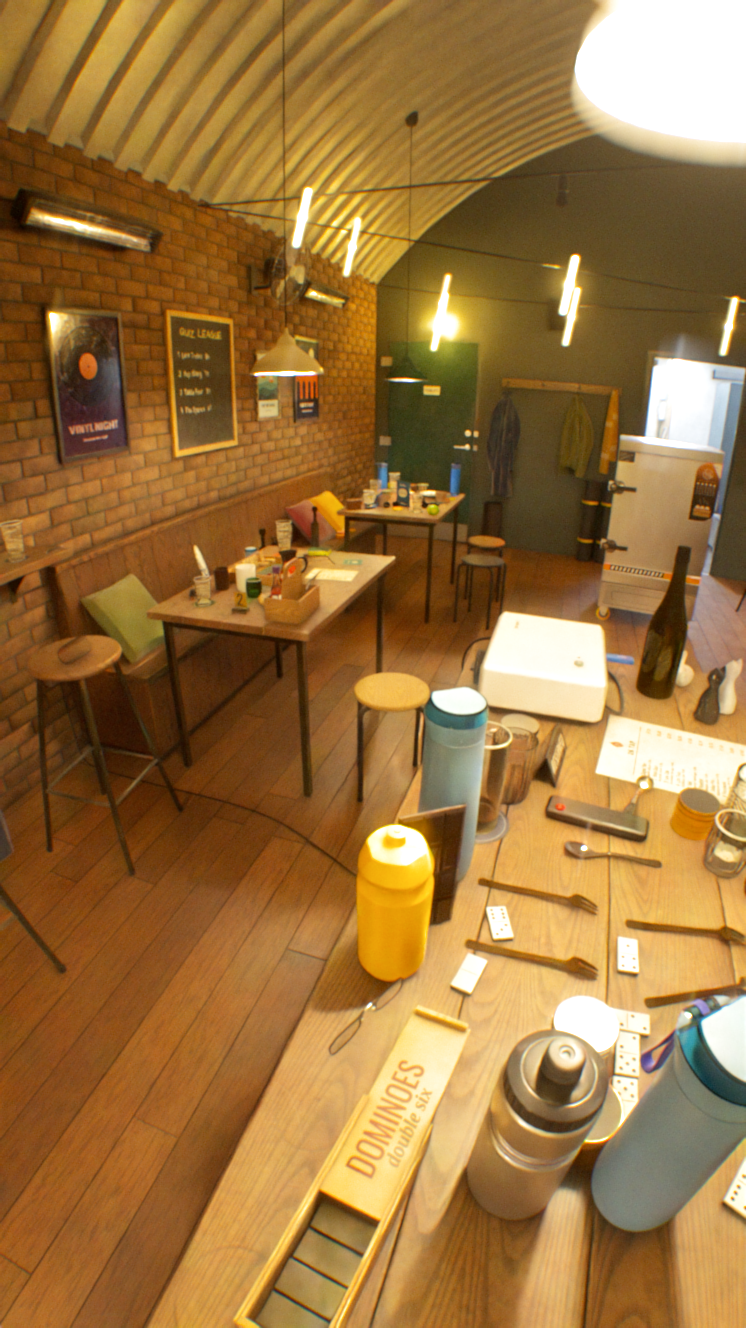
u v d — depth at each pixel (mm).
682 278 4531
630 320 4841
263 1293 325
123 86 1813
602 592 4254
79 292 2172
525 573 5384
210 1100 1346
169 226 2565
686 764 963
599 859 769
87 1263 979
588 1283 346
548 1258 364
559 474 5640
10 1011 1514
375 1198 378
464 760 639
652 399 8808
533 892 713
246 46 2018
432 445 5951
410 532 6436
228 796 2479
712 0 371
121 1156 1196
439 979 608
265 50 2065
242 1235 380
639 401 5137
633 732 1055
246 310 3391
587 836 811
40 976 1634
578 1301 335
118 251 2307
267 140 2681
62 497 2367
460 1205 404
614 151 4215
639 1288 338
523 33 2660
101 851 2147
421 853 541
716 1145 290
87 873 2041
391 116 3079
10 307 1884
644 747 1011
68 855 2116
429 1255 370
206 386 3172
